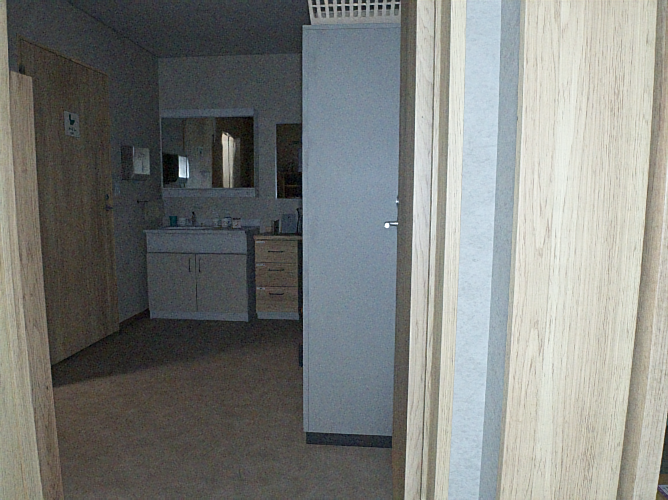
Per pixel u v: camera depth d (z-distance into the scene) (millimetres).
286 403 2448
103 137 3438
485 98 726
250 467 1861
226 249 3950
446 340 770
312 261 1943
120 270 3731
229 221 4345
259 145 4311
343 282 1942
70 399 2445
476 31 715
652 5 553
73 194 3099
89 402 2416
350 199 1899
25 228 1289
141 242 4072
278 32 3647
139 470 1822
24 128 1275
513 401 628
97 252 3393
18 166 1257
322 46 1836
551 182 590
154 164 4289
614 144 577
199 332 3691
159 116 4362
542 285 606
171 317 4089
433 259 863
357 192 1893
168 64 4296
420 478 992
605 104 572
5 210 944
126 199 3806
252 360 3081
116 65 3595
